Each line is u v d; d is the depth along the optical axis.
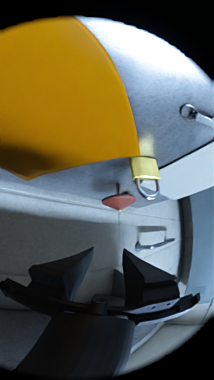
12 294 0.070
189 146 0.115
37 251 0.300
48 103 0.090
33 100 0.084
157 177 0.160
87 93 0.078
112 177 0.256
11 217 0.291
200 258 0.511
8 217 0.288
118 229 0.452
